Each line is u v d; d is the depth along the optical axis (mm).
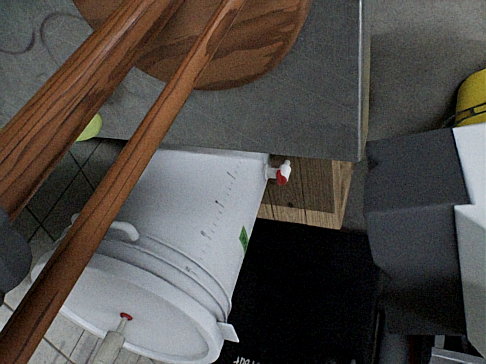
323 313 1605
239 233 822
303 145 356
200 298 701
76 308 837
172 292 658
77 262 104
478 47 1138
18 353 91
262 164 932
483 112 1026
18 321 93
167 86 142
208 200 779
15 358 90
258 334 1595
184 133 390
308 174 985
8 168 154
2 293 83
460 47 1152
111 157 1085
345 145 342
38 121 166
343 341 1526
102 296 745
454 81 1226
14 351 90
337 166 941
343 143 342
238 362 1541
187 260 706
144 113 387
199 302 697
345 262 1727
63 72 183
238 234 818
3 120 462
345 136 336
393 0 1118
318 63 297
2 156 154
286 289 1694
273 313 1639
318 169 964
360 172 1590
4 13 351
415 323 50
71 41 351
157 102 137
